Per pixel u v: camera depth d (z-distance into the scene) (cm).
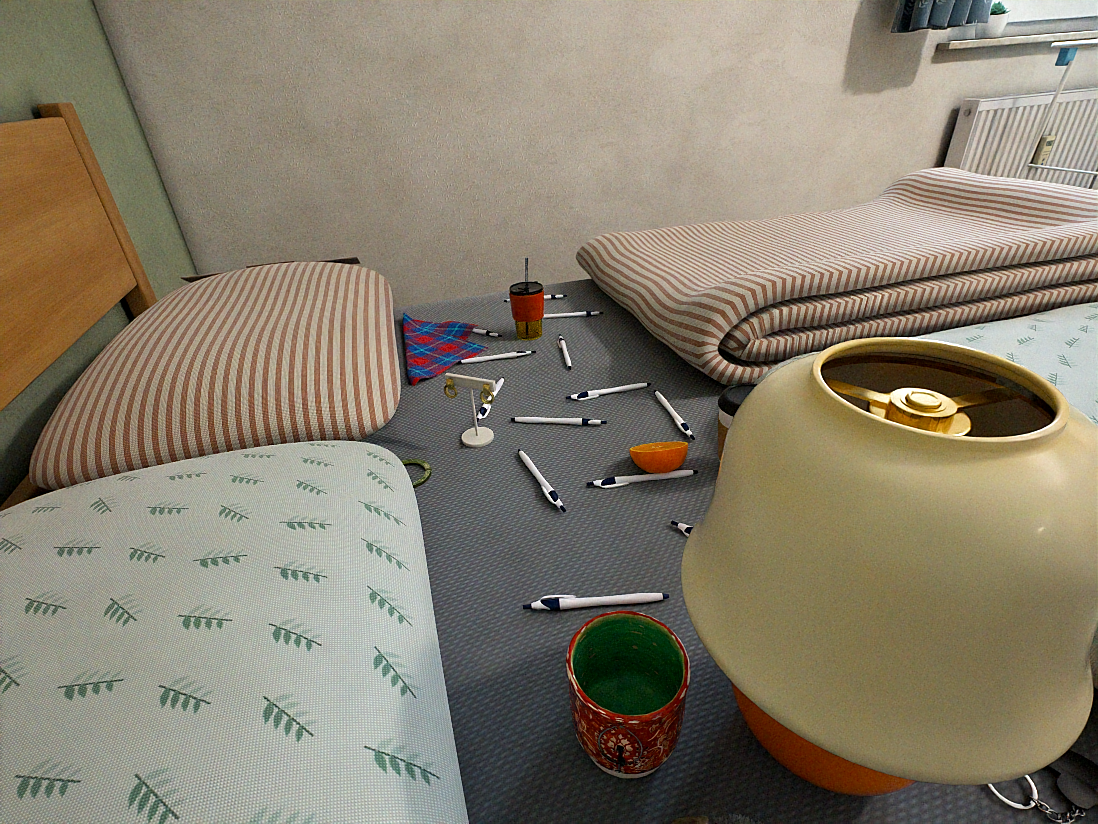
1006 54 199.4
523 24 155.4
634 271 111.2
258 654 34.5
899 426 25.1
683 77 173.4
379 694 34.4
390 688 35.1
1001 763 26.6
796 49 178.7
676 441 77.1
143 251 131.1
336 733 31.4
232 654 34.4
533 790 40.9
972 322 92.2
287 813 27.7
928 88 197.4
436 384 94.9
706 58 172.6
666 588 55.8
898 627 25.1
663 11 163.3
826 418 27.6
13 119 93.0
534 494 69.1
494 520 65.5
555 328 112.4
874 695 26.9
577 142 174.0
